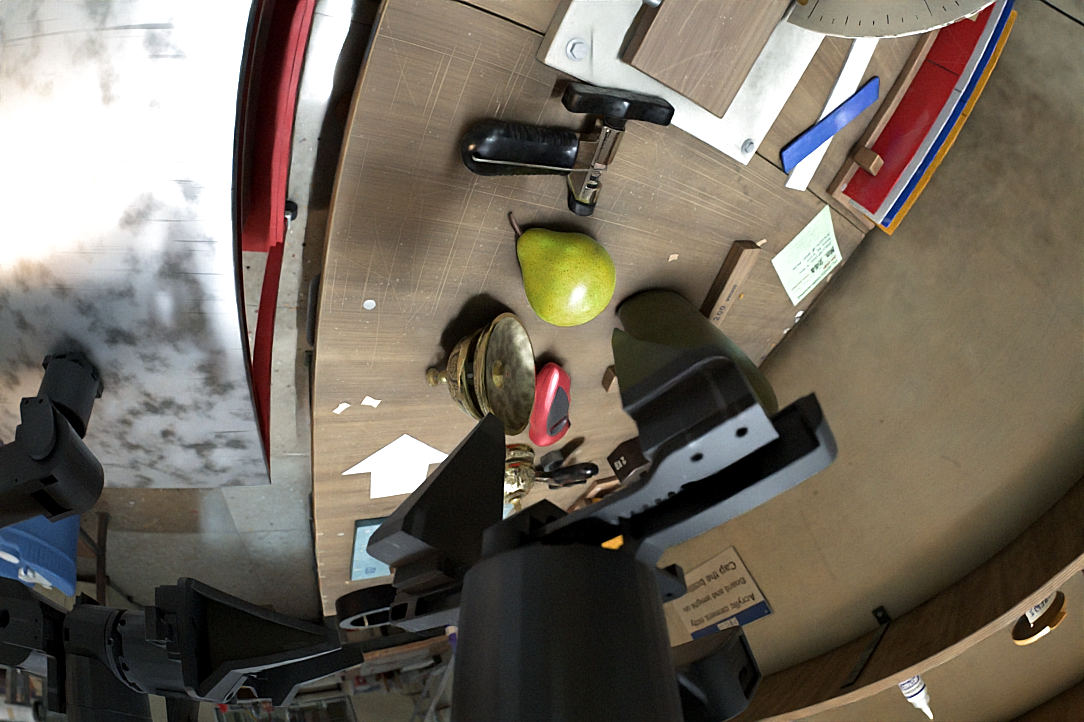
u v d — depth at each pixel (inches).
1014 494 14.35
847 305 24.07
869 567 20.85
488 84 8.77
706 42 8.61
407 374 14.08
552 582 3.41
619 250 14.43
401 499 19.95
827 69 12.32
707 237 16.00
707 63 9.05
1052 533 10.20
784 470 3.51
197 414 13.13
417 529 5.33
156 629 3.99
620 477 26.04
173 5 5.33
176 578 69.53
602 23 8.17
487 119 9.37
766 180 15.15
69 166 5.79
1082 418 11.52
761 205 16.09
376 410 14.62
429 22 7.26
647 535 3.97
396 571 5.67
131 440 12.00
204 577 74.21
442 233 11.02
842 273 24.38
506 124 9.09
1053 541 9.62
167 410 12.24
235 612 5.79
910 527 19.25
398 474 18.11
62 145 5.33
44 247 6.28
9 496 4.51
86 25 4.04
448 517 5.88
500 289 13.33
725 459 3.73
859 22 7.64
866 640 18.64
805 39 10.36
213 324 11.32
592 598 3.30
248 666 4.92
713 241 16.34
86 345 8.81
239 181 10.12
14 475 4.73
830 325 24.99
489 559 3.83
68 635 3.47
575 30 8.07
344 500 17.86
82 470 7.03
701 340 14.13
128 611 5.19
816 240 20.05
